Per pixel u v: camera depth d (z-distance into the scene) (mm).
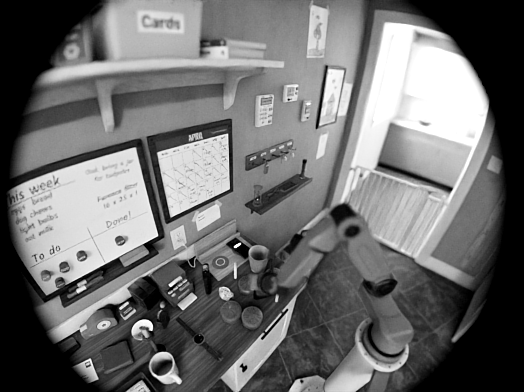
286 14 971
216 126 922
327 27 1258
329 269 2052
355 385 685
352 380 677
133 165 725
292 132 1426
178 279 912
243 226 1422
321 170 2078
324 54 1350
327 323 1607
